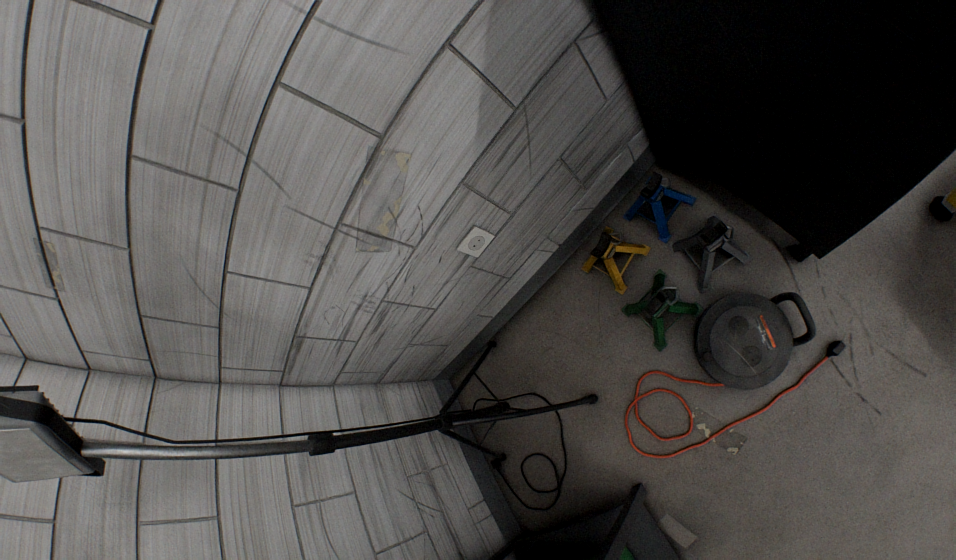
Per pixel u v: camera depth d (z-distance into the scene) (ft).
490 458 3.450
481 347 4.013
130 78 0.507
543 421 3.077
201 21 0.568
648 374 2.406
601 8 1.234
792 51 0.569
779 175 1.196
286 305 1.844
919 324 0.784
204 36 0.615
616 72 1.732
